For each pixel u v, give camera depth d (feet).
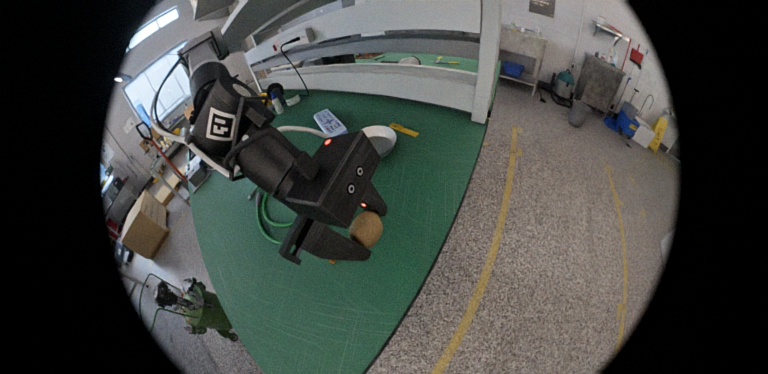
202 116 0.340
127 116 4.141
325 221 0.402
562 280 2.180
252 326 0.586
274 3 1.129
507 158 4.493
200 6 1.114
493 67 1.088
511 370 1.412
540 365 1.272
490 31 0.912
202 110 0.340
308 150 1.526
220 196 1.290
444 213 0.973
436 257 0.824
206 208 1.205
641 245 1.616
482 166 4.428
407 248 0.869
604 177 3.350
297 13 2.333
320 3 2.097
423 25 1.116
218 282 0.741
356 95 2.180
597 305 1.496
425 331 2.241
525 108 6.181
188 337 1.536
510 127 5.399
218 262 0.842
